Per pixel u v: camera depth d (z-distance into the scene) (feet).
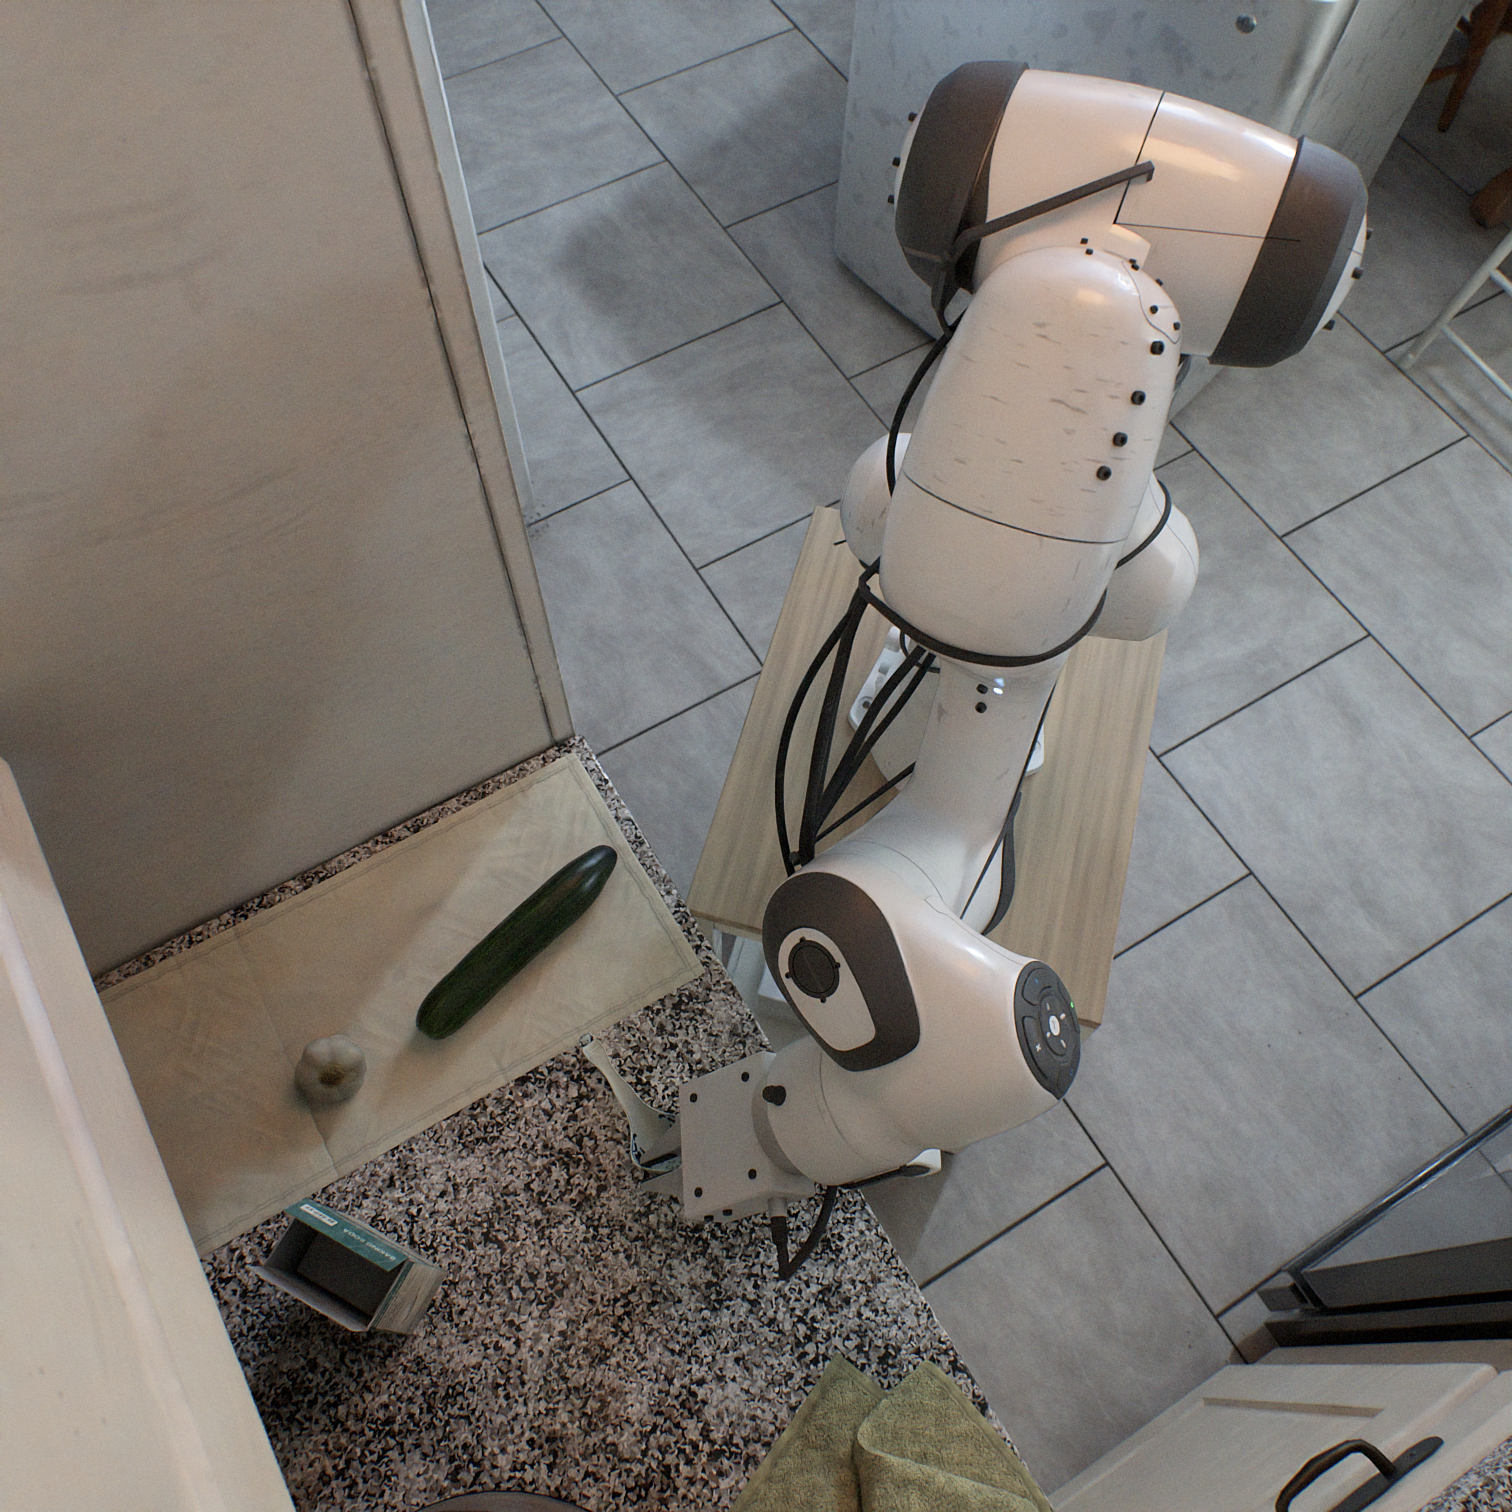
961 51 6.334
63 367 1.802
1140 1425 5.401
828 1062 2.364
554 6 9.506
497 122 8.936
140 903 3.048
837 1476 2.729
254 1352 2.836
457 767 3.331
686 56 9.272
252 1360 2.829
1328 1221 5.771
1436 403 7.907
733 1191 2.559
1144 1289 5.637
